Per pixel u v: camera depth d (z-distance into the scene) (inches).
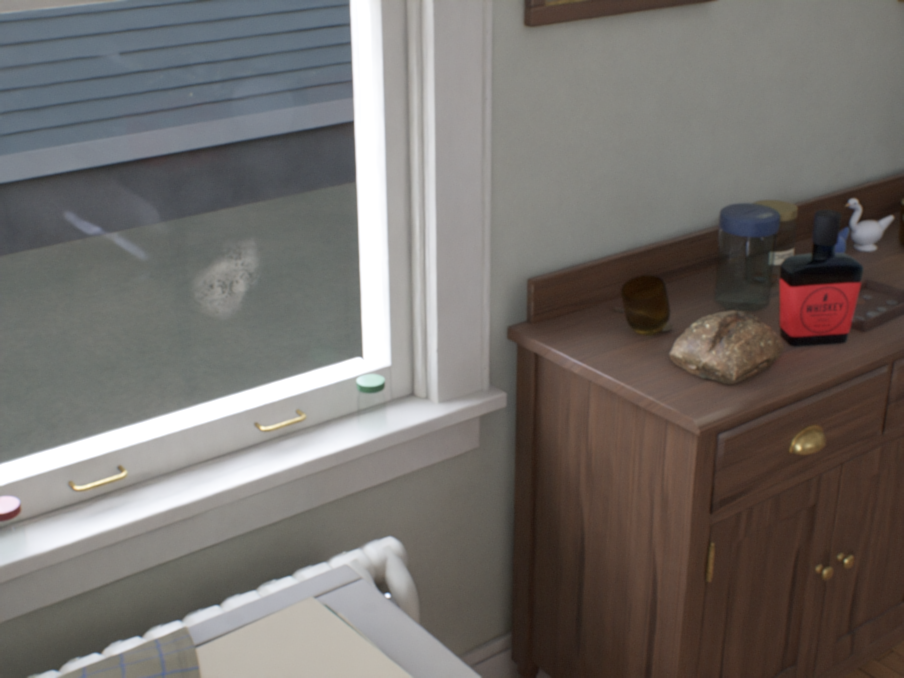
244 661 28.00
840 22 102.77
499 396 89.82
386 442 84.73
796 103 102.77
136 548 77.42
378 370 87.41
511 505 97.90
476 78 81.25
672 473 80.09
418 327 87.14
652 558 84.33
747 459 80.63
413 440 88.43
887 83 109.33
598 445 86.00
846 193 107.09
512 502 97.86
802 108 103.45
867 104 108.59
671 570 82.55
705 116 96.70
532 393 90.14
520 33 83.22
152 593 80.13
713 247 98.81
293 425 84.52
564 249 92.24
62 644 77.32
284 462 81.00
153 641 29.61
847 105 106.94
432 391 88.64
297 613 29.61
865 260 101.23
